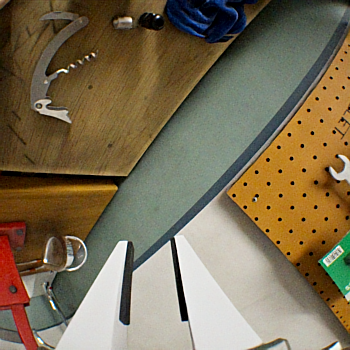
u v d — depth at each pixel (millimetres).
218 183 305
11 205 220
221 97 311
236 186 267
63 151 237
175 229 343
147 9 162
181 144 349
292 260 210
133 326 391
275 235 229
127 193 416
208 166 317
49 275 592
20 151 184
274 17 252
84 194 340
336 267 145
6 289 151
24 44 107
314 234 198
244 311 253
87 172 303
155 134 356
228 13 185
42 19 99
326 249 184
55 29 119
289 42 242
